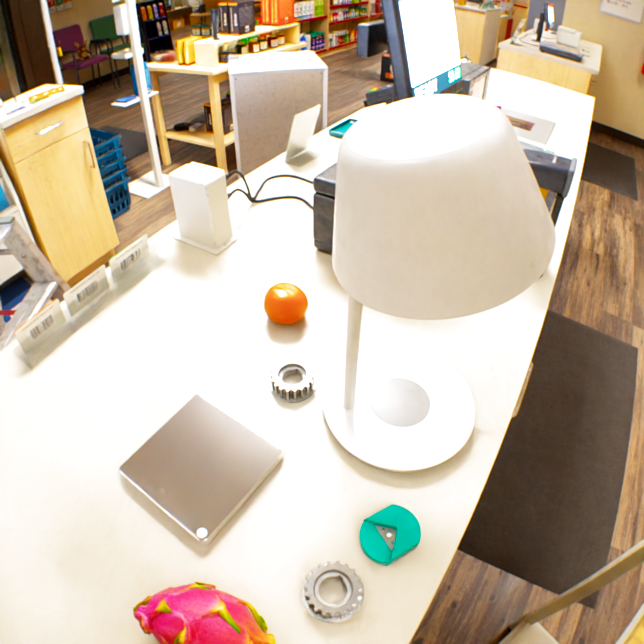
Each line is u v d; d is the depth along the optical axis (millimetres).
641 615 379
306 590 401
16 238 1245
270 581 415
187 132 3025
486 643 1074
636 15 3162
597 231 2630
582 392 1705
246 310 695
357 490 489
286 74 2036
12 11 1480
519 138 1259
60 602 378
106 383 589
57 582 393
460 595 1185
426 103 342
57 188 1806
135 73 2406
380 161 294
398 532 433
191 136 2964
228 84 4754
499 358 629
